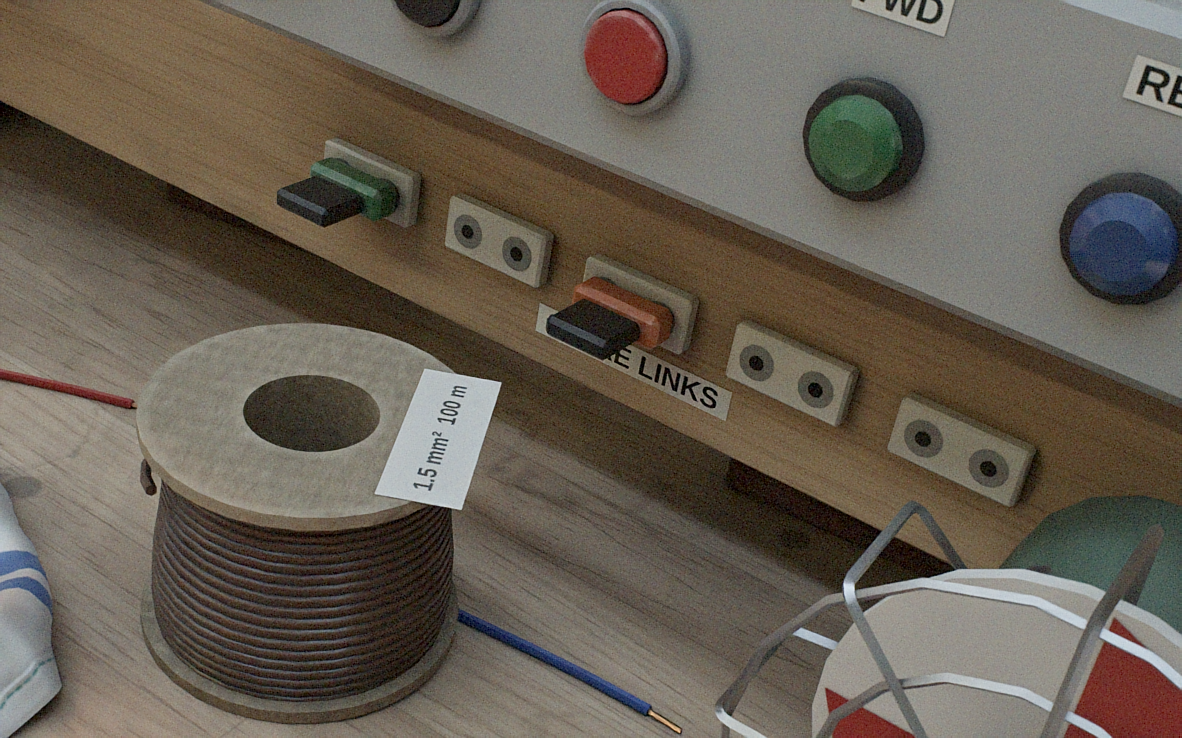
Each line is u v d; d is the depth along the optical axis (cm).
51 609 42.6
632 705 44.5
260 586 40.2
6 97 61.0
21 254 61.6
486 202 49.2
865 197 35.7
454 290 51.3
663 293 45.9
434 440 41.6
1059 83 32.8
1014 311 35.1
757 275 44.6
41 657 40.9
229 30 52.9
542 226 48.3
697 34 37.2
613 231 46.9
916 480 44.0
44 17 58.1
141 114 56.9
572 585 49.1
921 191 35.4
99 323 58.1
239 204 55.6
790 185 37.2
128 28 55.7
